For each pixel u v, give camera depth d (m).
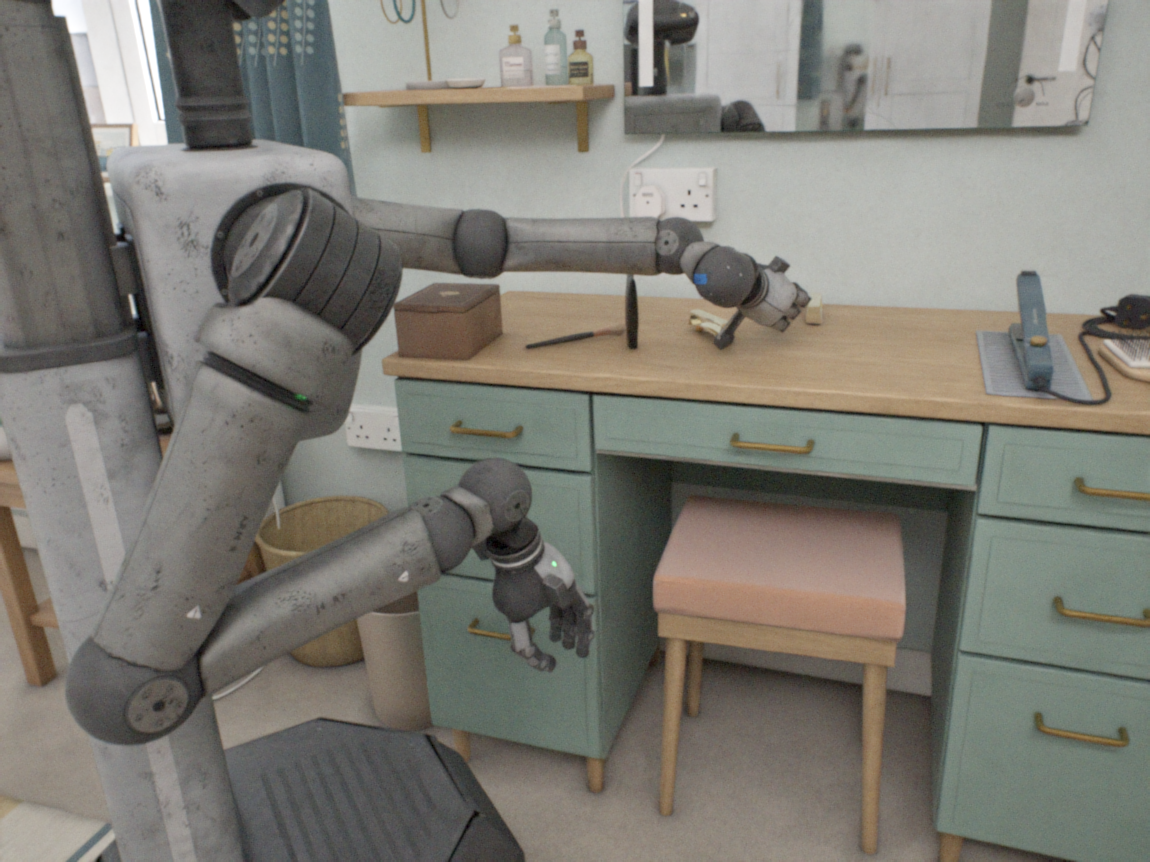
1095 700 1.195
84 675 0.698
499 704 1.528
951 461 1.146
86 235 0.784
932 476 1.162
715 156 1.578
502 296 1.724
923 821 1.505
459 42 1.652
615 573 1.479
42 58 0.733
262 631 0.767
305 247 0.685
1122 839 1.252
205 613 0.719
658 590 1.369
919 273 1.539
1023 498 1.134
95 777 1.665
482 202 1.745
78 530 0.834
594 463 1.332
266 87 1.602
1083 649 1.176
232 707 1.836
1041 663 1.216
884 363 1.261
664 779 1.507
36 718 1.828
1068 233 1.449
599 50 1.579
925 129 1.462
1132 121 1.372
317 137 1.601
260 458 0.712
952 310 1.516
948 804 1.321
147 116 2.134
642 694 1.830
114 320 0.818
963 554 1.262
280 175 0.793
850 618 1.301
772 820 1.515
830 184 1.535
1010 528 1.153
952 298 1.536
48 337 0.790
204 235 0.777
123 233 0.905
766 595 1.325
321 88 1.598
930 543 1.697
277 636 0.776
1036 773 1.258
